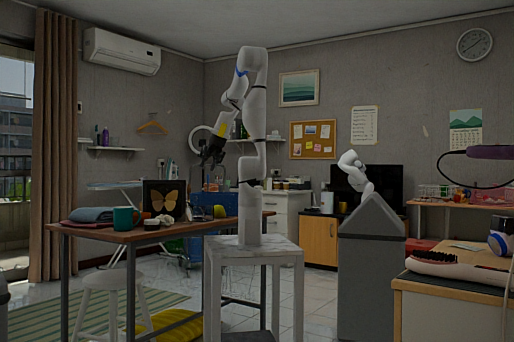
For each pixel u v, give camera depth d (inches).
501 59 138.60
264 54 61.68
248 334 66.64
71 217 70.98
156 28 163.20
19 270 140.91
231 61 201.06
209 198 88.52
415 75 153.85
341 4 137.04
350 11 143.18
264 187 167.78
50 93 136.04
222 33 168.61
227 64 202.42
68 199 142.69
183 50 194.42
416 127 153.78
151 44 182.00
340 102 170.23
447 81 147.83
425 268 36.59
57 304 116.39
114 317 76.12
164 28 163.11
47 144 136.01
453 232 146.06
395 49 157.82
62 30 139.69
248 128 61.86
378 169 154.58
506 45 137.78
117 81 167.56
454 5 136.93
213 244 61.12
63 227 70.11
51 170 139.00
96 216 69.46
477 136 142.67
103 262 162.80
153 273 150.94
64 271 74.10
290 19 151.63
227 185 167.63
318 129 175.30
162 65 187.54
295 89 181.24
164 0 135.16
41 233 135.41
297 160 181.44
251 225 61.35
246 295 126.62
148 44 170.79
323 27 160.06
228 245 60.47
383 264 90.92
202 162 73.34
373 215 91.47
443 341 33.84
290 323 104.58
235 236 68.10
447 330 33.67
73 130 144.22
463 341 33.03
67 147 142.30
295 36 171.59
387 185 152.78
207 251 62.88
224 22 155.53
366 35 163.70
